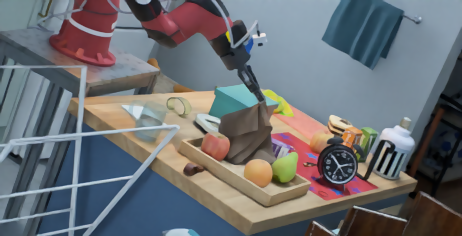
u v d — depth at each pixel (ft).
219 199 8.346
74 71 9.548
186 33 8.859
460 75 21.683
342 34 17.403
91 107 9.167
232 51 9.179
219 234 8.474
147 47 15.610
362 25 17.230
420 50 16.960
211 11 8.862
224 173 8.742
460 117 20.778
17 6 13.608
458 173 21.410
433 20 16.812
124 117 9.255
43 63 9.609
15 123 14.694
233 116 9.325
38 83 14.410
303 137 10.764
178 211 8.700
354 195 9.691
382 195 10.231
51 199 9.561
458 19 16.574
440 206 8.454
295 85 18.310
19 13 13.701
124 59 10.499
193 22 8.844
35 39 9.985
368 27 17.132
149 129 8.059
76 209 9.344
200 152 8.848
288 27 18.340
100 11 9.872
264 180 8.724
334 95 17.883
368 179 10.299
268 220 8.381
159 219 8.817
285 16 18.365
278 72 18.495
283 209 8.672
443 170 20.337
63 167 9.460
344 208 9.587
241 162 9.281
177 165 8.672
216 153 8.972
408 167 20.758
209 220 8.525
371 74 17.473
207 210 8.532
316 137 10.387
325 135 10.366
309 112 18.174
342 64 17.772
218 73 19.222
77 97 9.511
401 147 10.421
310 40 18.103
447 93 21.589
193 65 19.535
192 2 8.863
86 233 8.930
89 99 9.338
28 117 14.558
